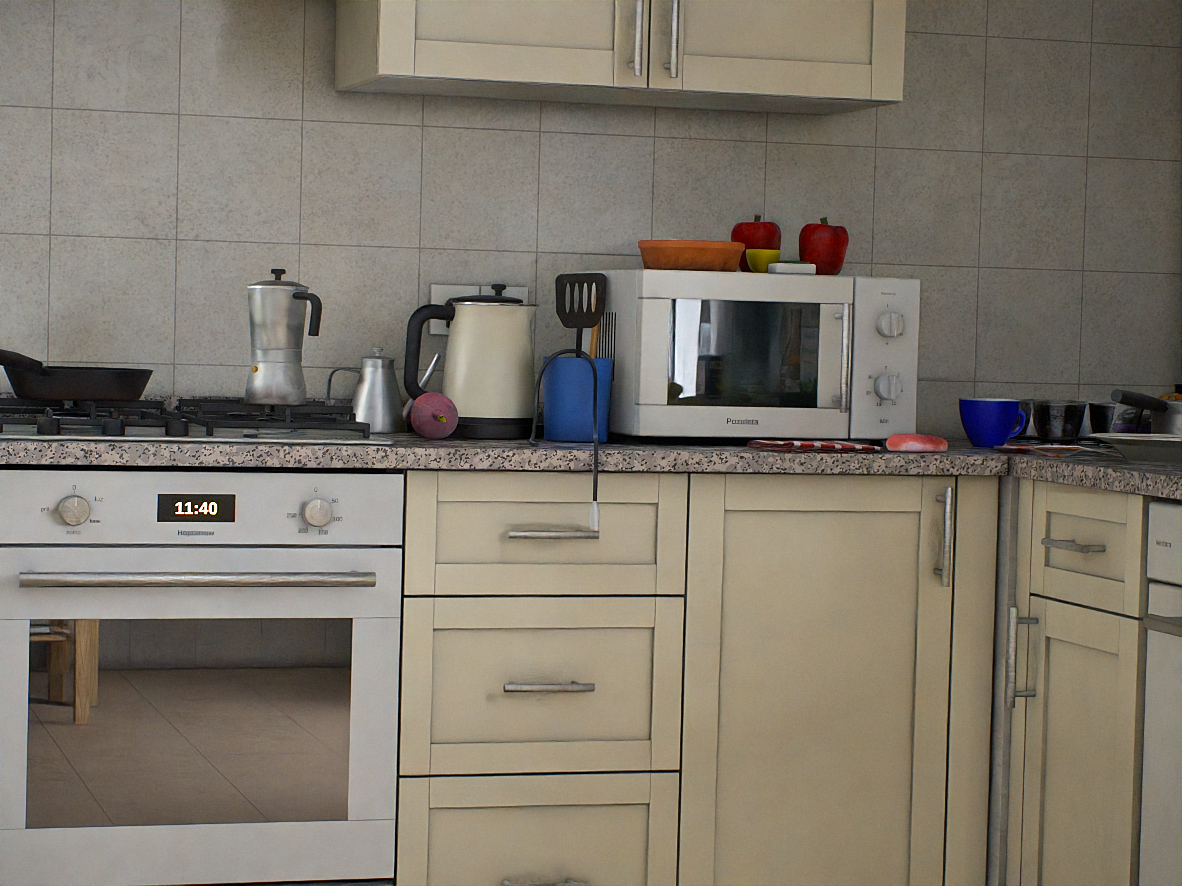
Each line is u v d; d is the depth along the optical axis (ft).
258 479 13.181
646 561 13.769
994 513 14.250
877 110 16.034
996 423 14.947
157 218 14.917
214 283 15.019
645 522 13.758
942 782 14.241
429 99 15.299
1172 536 12.673
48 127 14.736
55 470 12.918
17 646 12.906
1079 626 13.509
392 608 13.392
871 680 14.134
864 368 14.570
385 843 13.438
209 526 13.127
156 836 13.128
